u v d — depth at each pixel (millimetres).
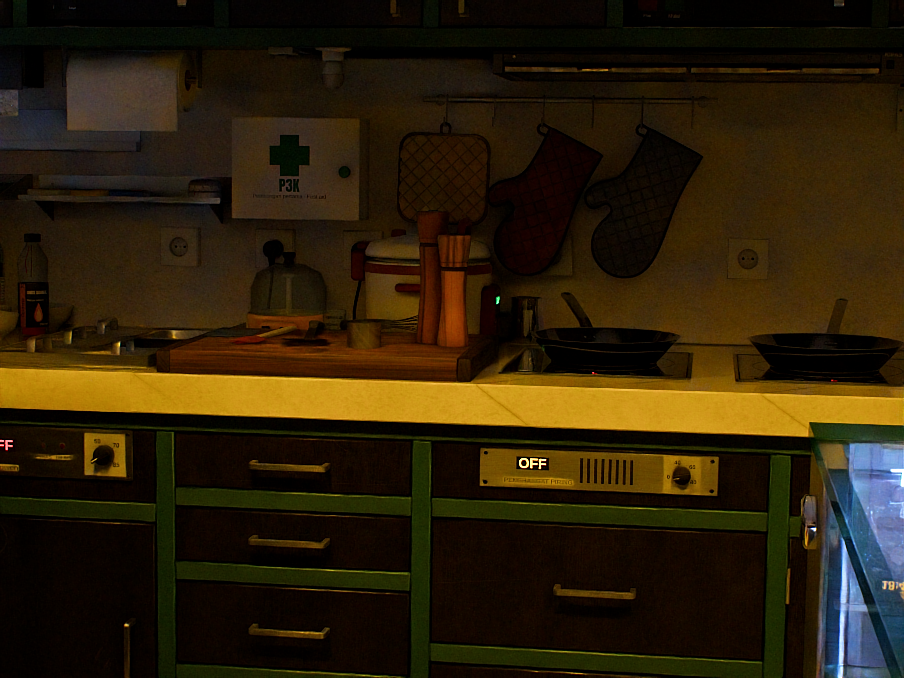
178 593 2931
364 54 3603
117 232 3597
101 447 2901
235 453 2888
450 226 3486
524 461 2808
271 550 2897
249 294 3568
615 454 2784
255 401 2842
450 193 3414
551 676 2846
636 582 2806
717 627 2793
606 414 2753
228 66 3522
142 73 3237
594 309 3459
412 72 3464
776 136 3367
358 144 3395
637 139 3409
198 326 3592
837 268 3376
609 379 2863
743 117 3372
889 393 2733
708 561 2784
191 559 2922
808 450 2740
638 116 3404
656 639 2811
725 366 3069
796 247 3384
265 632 2876
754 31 2992
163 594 2936
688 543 2786
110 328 3486
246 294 3569
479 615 2853
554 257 3400
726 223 3400
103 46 3193
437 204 3420
